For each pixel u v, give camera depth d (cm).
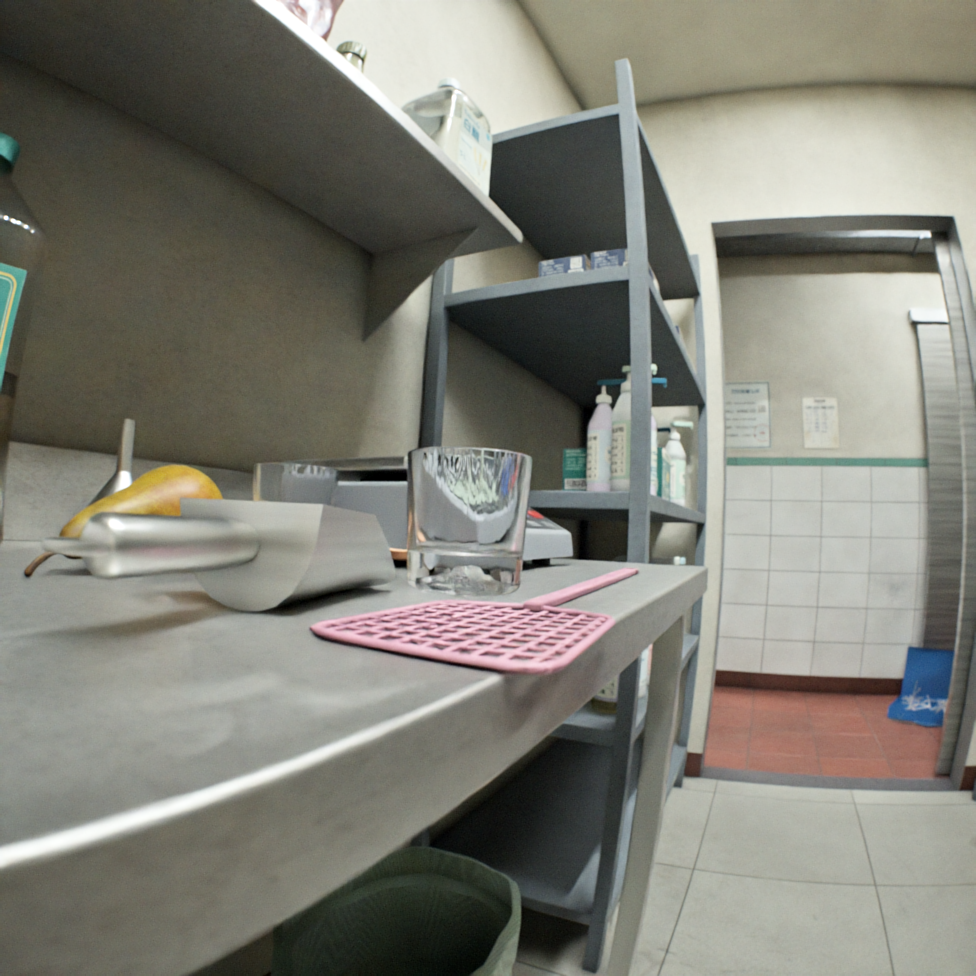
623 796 82.0
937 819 114.0
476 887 68.6
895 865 98.1
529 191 123.4
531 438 155.2
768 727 218.2
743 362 298.9
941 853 96.6
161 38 36.2
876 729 197.7
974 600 143.3
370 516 28.3
